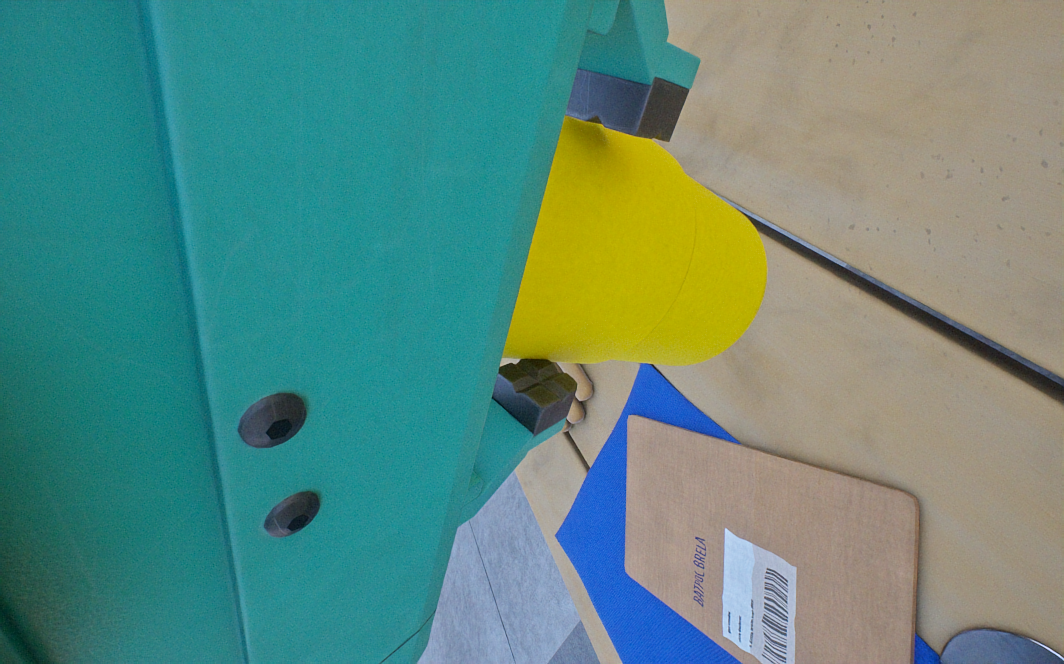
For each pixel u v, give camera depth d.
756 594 0.293
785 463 0.276
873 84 0.239
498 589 2.452
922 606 0.220
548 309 0.099
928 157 0.218
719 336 0.145
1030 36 0.187
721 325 0.140
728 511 0.312
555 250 0.090
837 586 0.249
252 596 0.052
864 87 0.243
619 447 0.422
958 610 0.208
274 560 0.052
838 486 0.249
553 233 0.088
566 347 0.116
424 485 0.067
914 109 0.223
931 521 0.217
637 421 0.394
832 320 0.257
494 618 2.498
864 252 0.242
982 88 0.201
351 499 0.056
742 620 0.302
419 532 0.073
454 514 0.081
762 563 0.289
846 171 0.250
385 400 0.051
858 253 0.245
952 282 0.210
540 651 2.038
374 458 0.055
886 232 0.233
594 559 0.456
